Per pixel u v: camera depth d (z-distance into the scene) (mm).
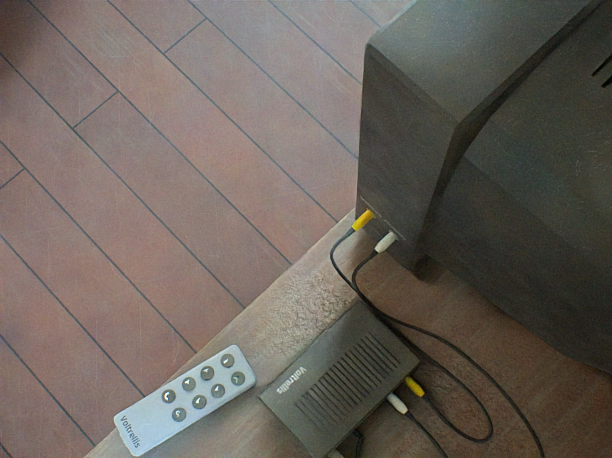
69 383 1584
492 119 616
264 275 1636
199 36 1797
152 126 1737
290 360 968
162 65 1779
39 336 1612
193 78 1768
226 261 1647
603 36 611
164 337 1605
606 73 610
